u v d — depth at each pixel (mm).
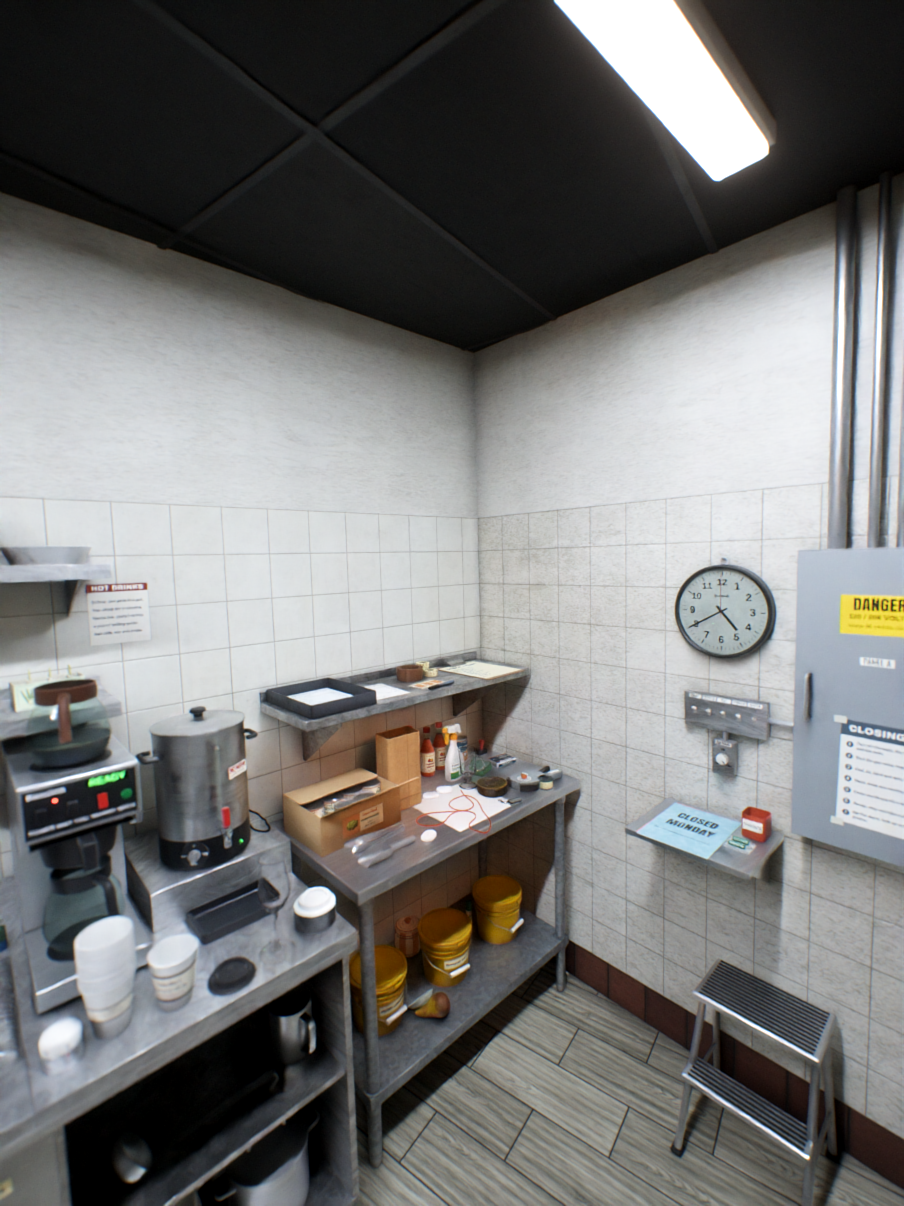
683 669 1852
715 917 1834
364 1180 1561
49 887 1263
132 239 1529
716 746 1754
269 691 1812
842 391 1421
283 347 1844
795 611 1591
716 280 1682
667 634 1884
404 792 1925
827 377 1492
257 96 1078
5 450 1360
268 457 1824
